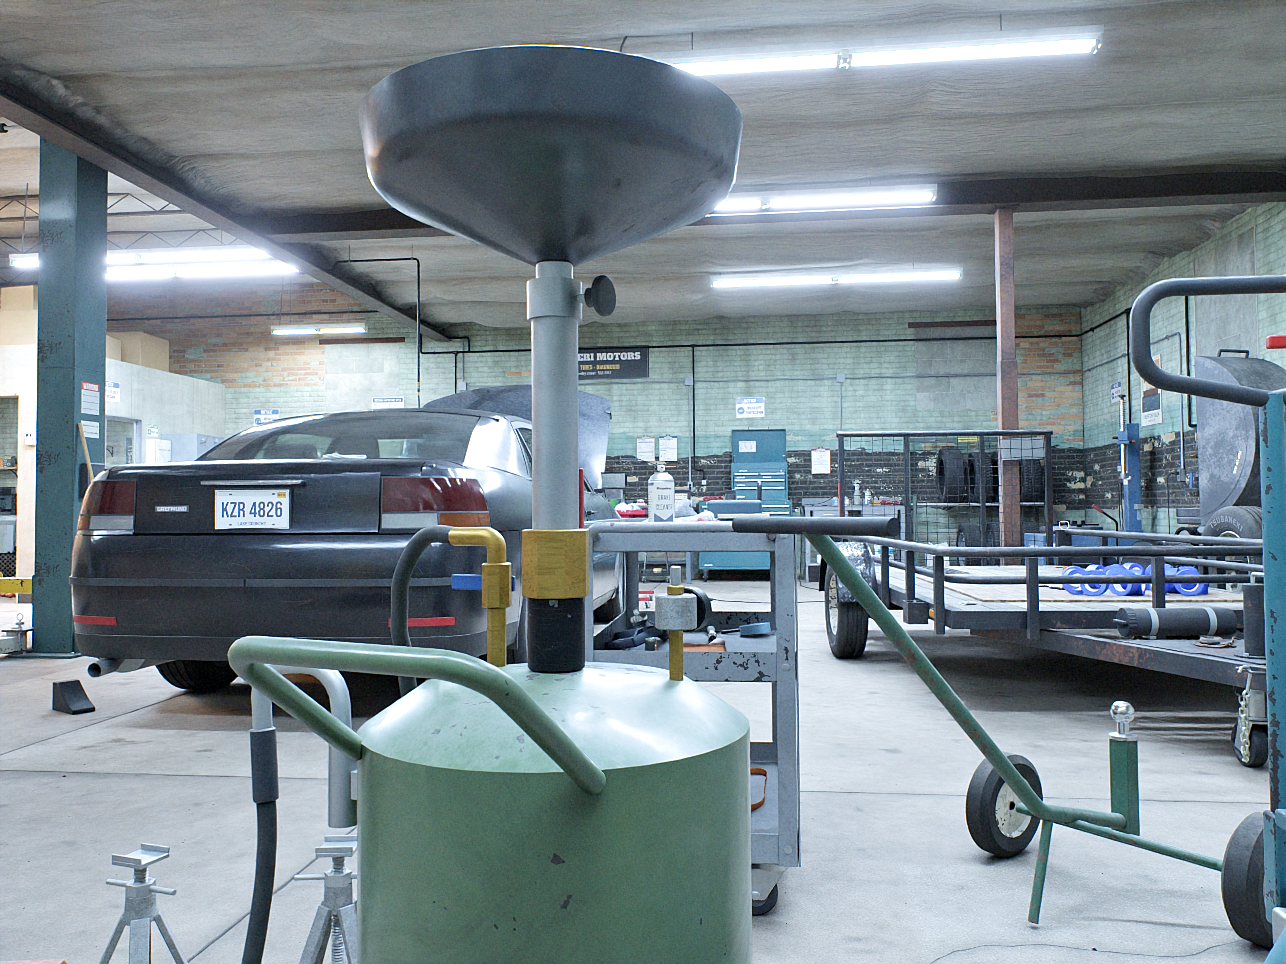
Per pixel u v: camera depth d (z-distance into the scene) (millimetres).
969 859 2492
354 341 12853
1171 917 2134
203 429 12532
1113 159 6800
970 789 2480
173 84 5509
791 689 2110
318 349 12915
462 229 1030
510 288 10366
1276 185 7086
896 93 5624
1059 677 5106
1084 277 10154
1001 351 7231
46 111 5587
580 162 903
